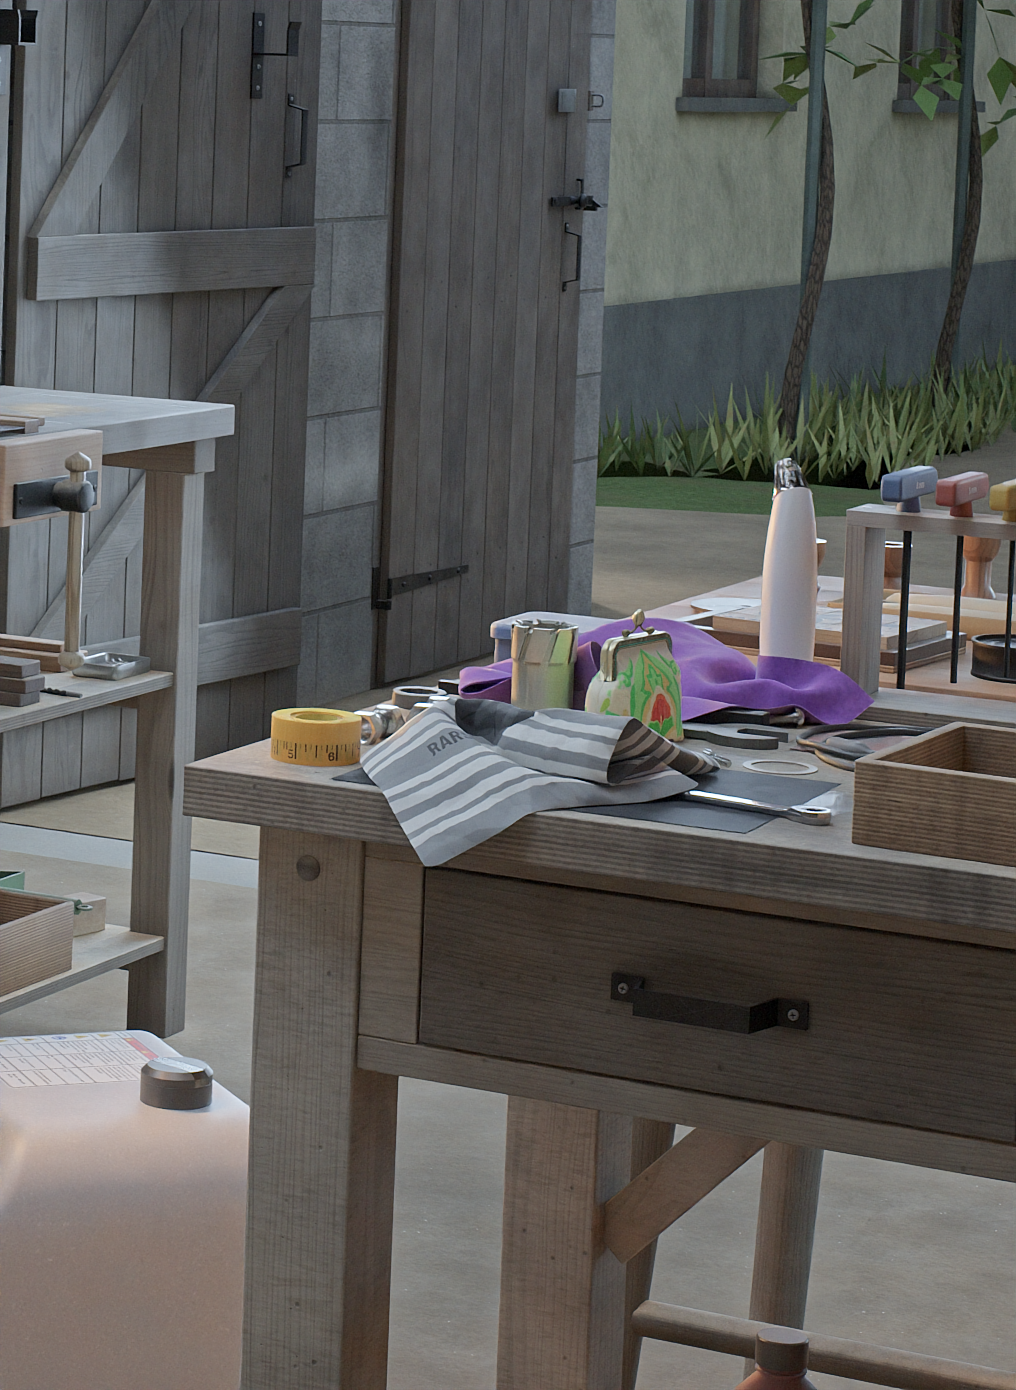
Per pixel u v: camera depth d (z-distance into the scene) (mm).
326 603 7898
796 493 2971
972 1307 4188
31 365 6651
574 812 2560
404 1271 4247
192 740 5227
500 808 2565
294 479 7375
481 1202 4513
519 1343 3133
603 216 9105
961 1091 2465
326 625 7904
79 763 6845
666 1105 2566
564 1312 3113
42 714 4872
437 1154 4704
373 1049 2670
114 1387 3449
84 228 6755
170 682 5172
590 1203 3098
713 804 2599
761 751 2812
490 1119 4867
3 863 6289
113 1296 3443
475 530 8490
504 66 8479
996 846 2435
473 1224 4427
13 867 6261
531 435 8738
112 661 5165
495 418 8551
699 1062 2551
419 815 2584
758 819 2553
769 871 2478
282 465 7337
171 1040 5203
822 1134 2514
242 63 7135
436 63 8161
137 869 5218
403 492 8143
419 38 8078
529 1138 3122
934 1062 2473
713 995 2545
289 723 2700
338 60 7797
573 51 8820
